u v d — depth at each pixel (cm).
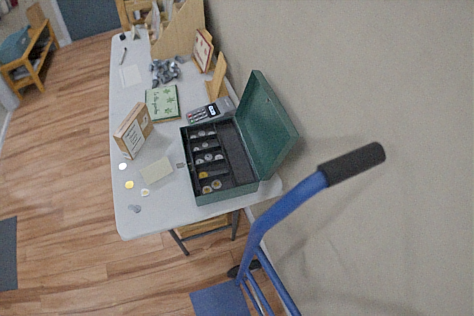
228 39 90.5
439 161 24.2
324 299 66.2
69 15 237.0
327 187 27.5
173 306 111.0
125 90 94.3
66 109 192.0
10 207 135.1
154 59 99.1
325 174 26.9
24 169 154.2
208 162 68.1
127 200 66.6
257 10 60.0
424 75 23.3
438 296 25.5
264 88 59.9
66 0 220.7
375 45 29.2
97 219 136.4
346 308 53.9
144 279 118.2
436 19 18.9
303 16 42.6
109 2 247.3
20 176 150.4
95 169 157.1
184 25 96.9
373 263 41.0
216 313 109.4
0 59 159.3
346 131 41.5
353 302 50.2
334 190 50.1
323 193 54.9
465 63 17.5
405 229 31.9
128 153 71.0
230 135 76.3
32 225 129.7
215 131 76.3
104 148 167.7
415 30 22.2
